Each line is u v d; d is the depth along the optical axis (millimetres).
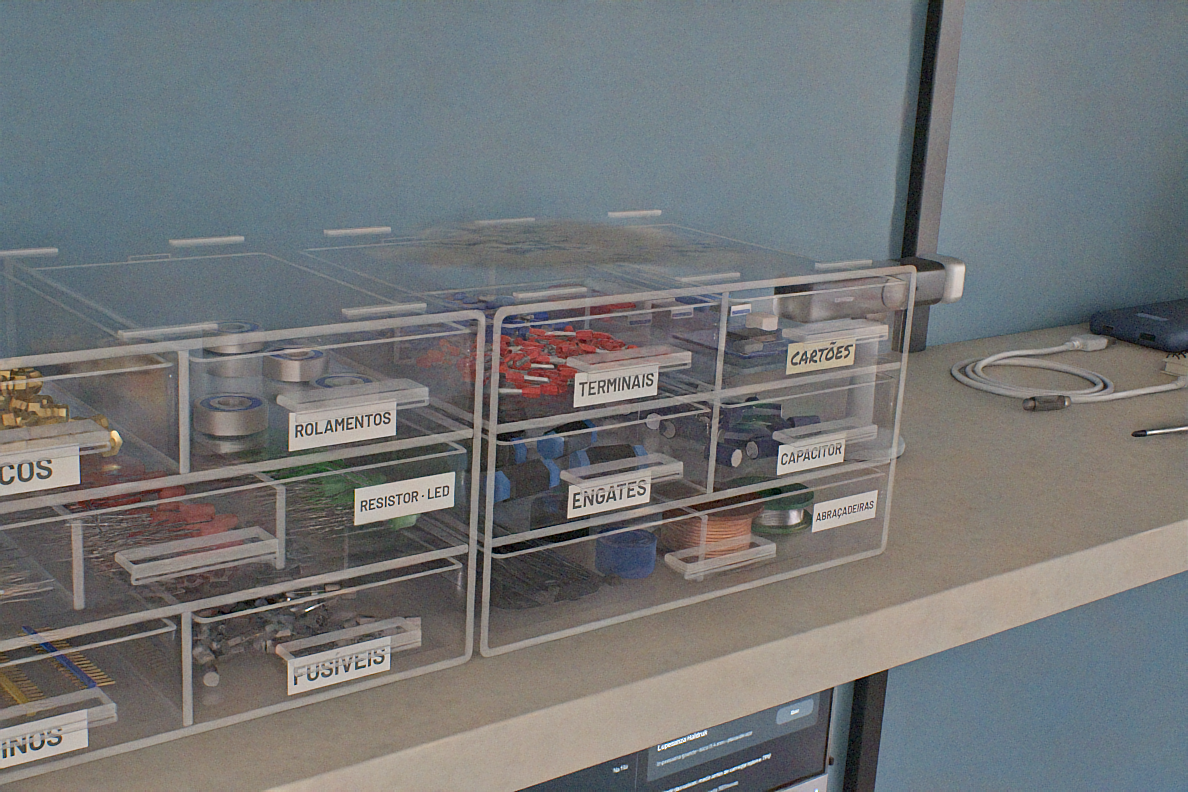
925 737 1138
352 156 739
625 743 525
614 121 829
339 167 737
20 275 657
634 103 834
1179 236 1183
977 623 633
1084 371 967
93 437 445
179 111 682
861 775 1081
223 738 469
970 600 627
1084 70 1064
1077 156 1082
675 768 952
